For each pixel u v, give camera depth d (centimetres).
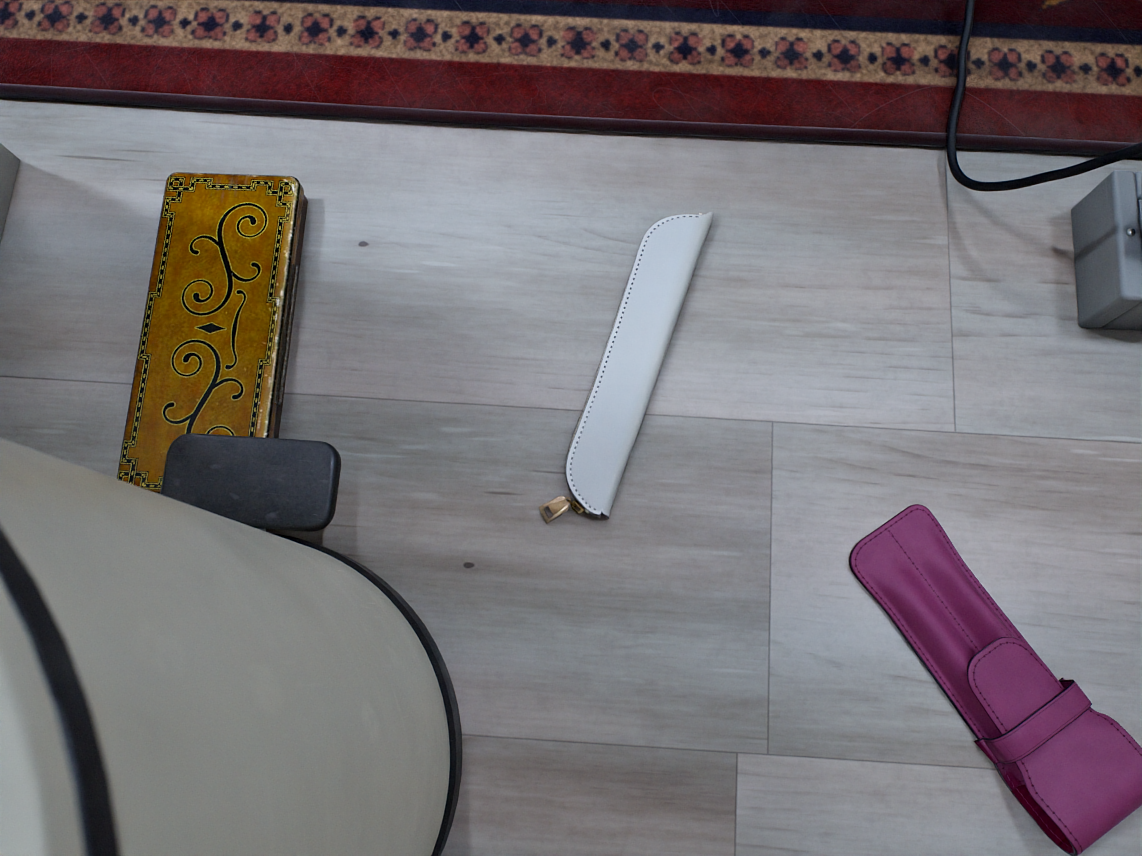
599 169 53.5
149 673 16.4
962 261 51.9
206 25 55.3
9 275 52.2
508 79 54.3
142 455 47.3
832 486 48.8
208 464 44.9
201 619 20.0
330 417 50.0
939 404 49.9
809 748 45.6
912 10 55.2
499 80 54.3
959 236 52.2
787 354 50.6
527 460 49.3
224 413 47.8
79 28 55.4
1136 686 46.2
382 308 51.5
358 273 52.0
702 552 48.0
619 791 45.2
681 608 47.3
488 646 47.0
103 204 53.2
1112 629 46.9
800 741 45.7
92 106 54.7
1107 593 47.3
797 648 46.8
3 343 51.2
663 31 55.0
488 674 46.6
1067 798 42.4
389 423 49.9
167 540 21.9
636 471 49.1
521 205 52.9
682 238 51.1
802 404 49.9
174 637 18.2
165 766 15.6
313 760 23.1
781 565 47.8
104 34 55.2
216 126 54.4
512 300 51.5
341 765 25.3
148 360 48.5
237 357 48.5
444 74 54.4
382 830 29.3
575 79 54.2
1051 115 53.4
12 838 11.3
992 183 49.0
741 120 53.5
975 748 45.6
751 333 50.9
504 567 47.9
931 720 45.9
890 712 46.0
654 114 53.6
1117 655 46.6
